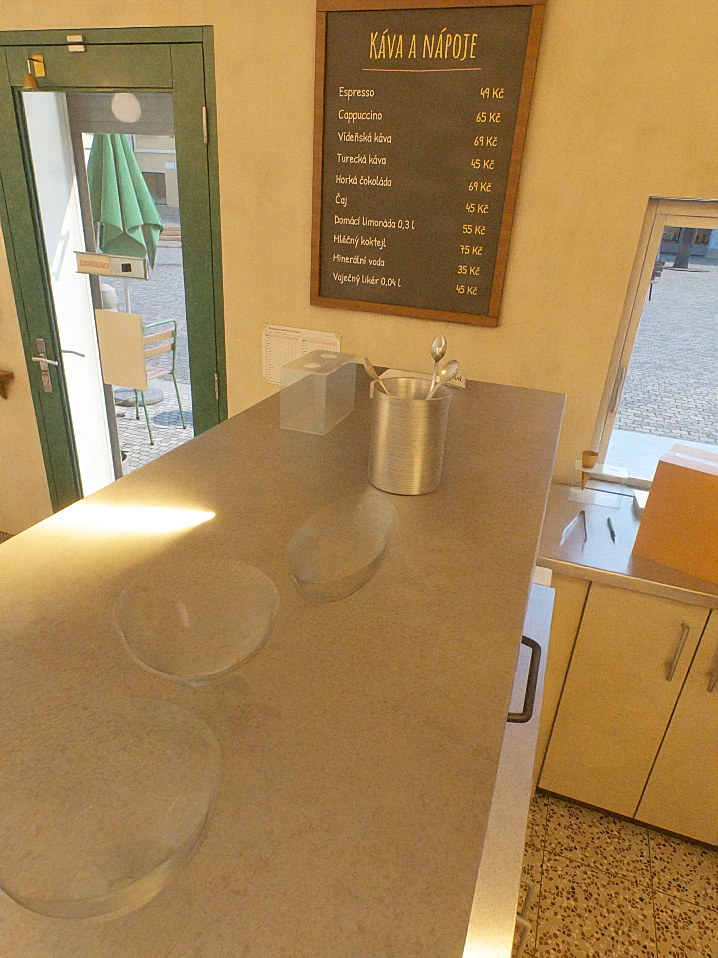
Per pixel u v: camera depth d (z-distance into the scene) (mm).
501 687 498
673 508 1478
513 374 1884
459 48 1597
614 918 1631
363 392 1237
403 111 1699
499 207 1709
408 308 1899
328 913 333
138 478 814
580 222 1664
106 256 2245
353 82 1714
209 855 358
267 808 388
